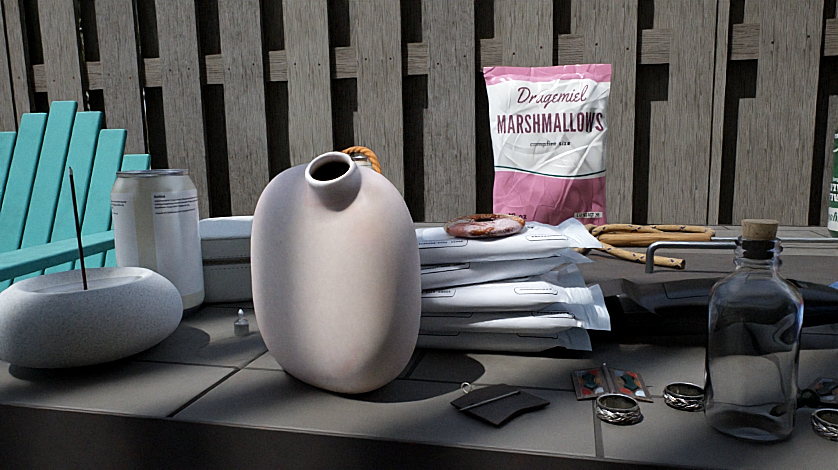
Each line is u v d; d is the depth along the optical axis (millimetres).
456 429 306
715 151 1659
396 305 323
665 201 1706
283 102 1978
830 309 399
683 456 276
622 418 306
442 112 1810
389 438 296
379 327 321
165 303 415
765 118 1620
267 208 352
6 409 346
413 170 1915
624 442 290
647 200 1772
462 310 400
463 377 374
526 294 392
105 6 2007
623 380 354
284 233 339
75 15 2043
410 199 1931
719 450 281
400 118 1841
